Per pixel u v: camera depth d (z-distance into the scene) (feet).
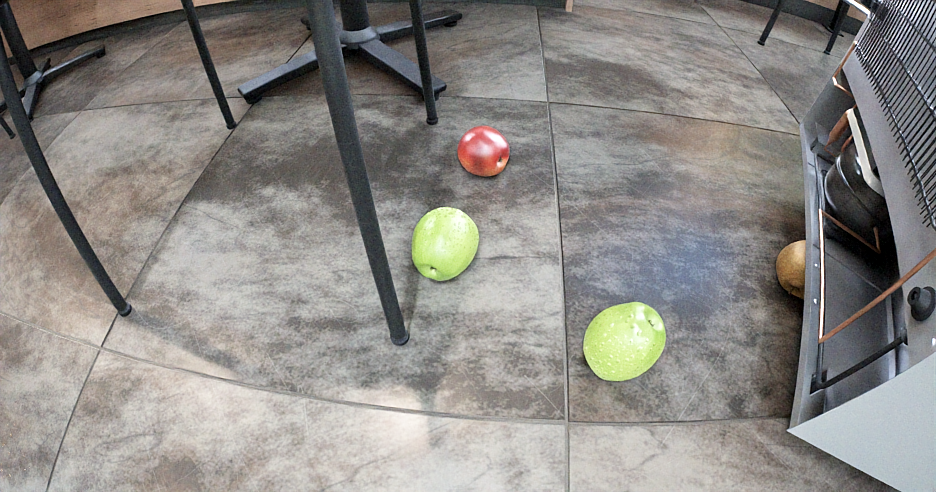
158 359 1.505
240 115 2.643
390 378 1.500
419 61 2.164
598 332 1.381
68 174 2.331
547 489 1.238
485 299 1.721
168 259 1.848
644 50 3.257
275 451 1.306
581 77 2.897
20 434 1.181
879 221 1.347
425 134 2.437
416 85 2.602
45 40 3.995
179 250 1.885
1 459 1.076
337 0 3.950
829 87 1.867
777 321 1.604
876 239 1.333
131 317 1.628
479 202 2.076
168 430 1.317
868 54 1.414
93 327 1.579
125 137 2.568
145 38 3.897
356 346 1.583
